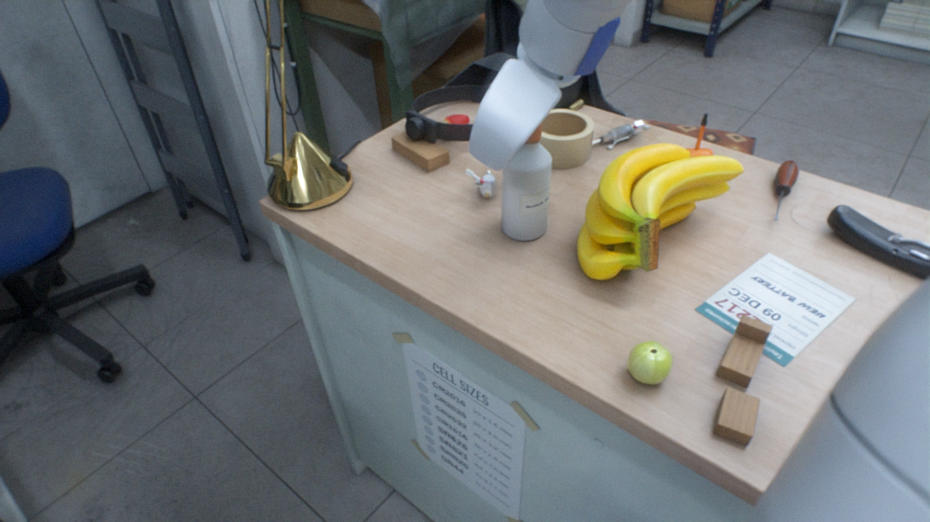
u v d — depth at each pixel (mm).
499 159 524
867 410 119
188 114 1618
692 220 741
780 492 139
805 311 615
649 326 614
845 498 117
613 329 614
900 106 2473
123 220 2155
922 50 2749
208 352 1646
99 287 1706
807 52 2928
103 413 1508
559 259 700
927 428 104
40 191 1466
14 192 1482
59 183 1500
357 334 906
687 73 2808
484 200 798
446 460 950
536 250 715
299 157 784
